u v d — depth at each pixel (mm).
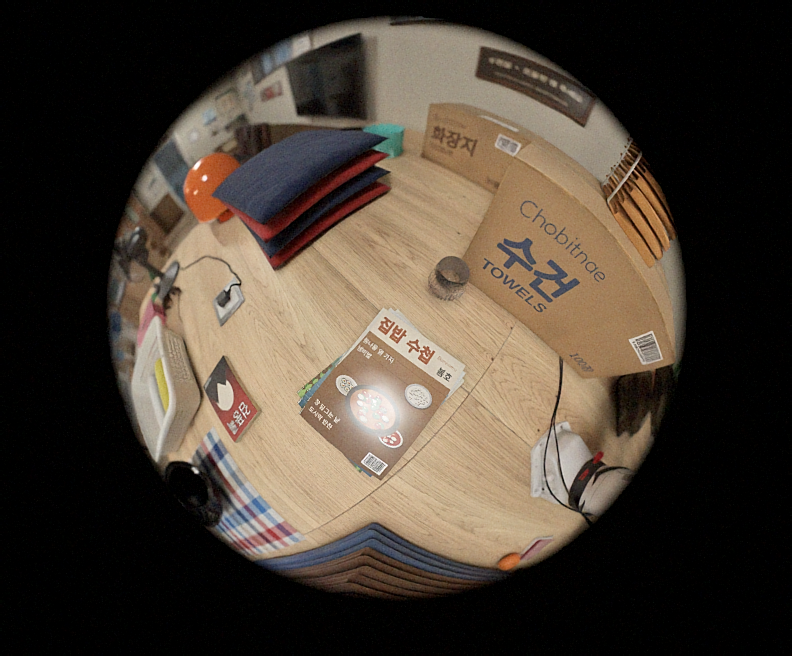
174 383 212
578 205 139
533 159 161
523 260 269
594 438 259
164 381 235
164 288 387
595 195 157
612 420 267
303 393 323
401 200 534
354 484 261
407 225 490
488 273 356
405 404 312
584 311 227
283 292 409
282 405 314
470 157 523
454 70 381
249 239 480
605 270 156
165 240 1976
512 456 278
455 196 554
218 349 347
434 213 514
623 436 228
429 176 599
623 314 157
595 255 159
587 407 300
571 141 339
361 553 132
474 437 300
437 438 302
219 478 210
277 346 360
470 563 145
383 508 240
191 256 469
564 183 145
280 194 282
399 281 423
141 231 196
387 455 275
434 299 408
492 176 524
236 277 420
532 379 341
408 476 272
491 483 256
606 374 246
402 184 570
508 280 328
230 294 395
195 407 264
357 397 315
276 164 320
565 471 185
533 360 357
